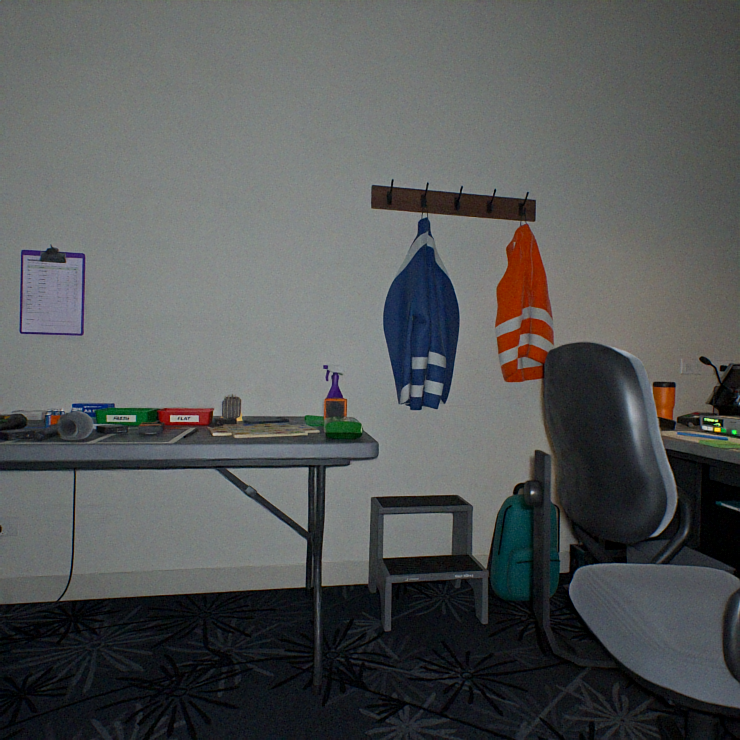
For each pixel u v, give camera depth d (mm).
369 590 2054
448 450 2192
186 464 1321
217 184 2007
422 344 2008
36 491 1894
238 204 2022
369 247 2122
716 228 2434
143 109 1954
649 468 735
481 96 2209
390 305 2138
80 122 1913
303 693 1395
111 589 1934
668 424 1753
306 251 2073
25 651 1565
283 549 2065
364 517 2126
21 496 1885
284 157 2054
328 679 1460
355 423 1417
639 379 751
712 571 1080
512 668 1536
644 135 2358
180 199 1981
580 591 1018
